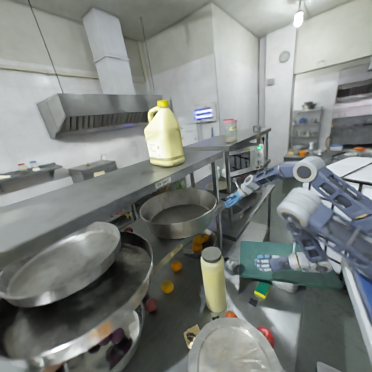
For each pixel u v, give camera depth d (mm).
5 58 2315
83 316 614
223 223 1706
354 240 485
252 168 1854
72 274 702
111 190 700
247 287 1052
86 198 652
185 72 3459
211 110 3303
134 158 3981
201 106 3391
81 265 743
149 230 1029
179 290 1092
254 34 4202
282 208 552
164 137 866
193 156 1107
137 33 3415
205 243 1469
